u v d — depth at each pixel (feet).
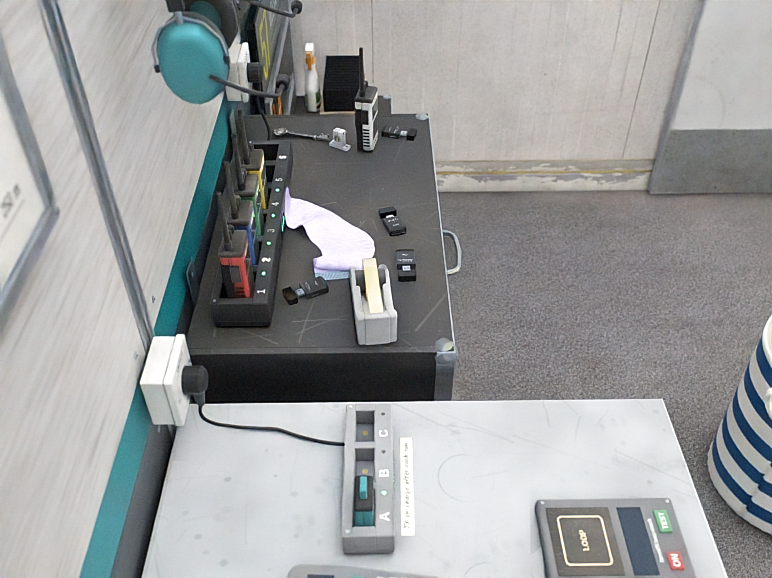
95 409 2.592
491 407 3.615
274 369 3.728
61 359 2.320
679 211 9.744
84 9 2.531
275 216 4.184
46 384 2.214
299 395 3.860
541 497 3.251
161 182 3.409
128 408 2.932
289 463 3.385
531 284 8.715
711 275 8.818
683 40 8.833
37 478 2.149
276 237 4.049
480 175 9.921
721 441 6.527
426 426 3.533
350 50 8.866
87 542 2.510
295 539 3.110
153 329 3.233
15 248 1.955
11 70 1.904
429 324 3.798
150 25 3.268
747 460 6.155
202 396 3.232
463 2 8.514
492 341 8.047
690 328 8.179
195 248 4.029
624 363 7.807
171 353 3.116
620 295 8.571
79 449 2.451
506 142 9.707
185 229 3.824
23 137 1.979
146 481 3.147
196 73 2.766
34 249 2.021
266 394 3.852
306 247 4.254
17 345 2.039
